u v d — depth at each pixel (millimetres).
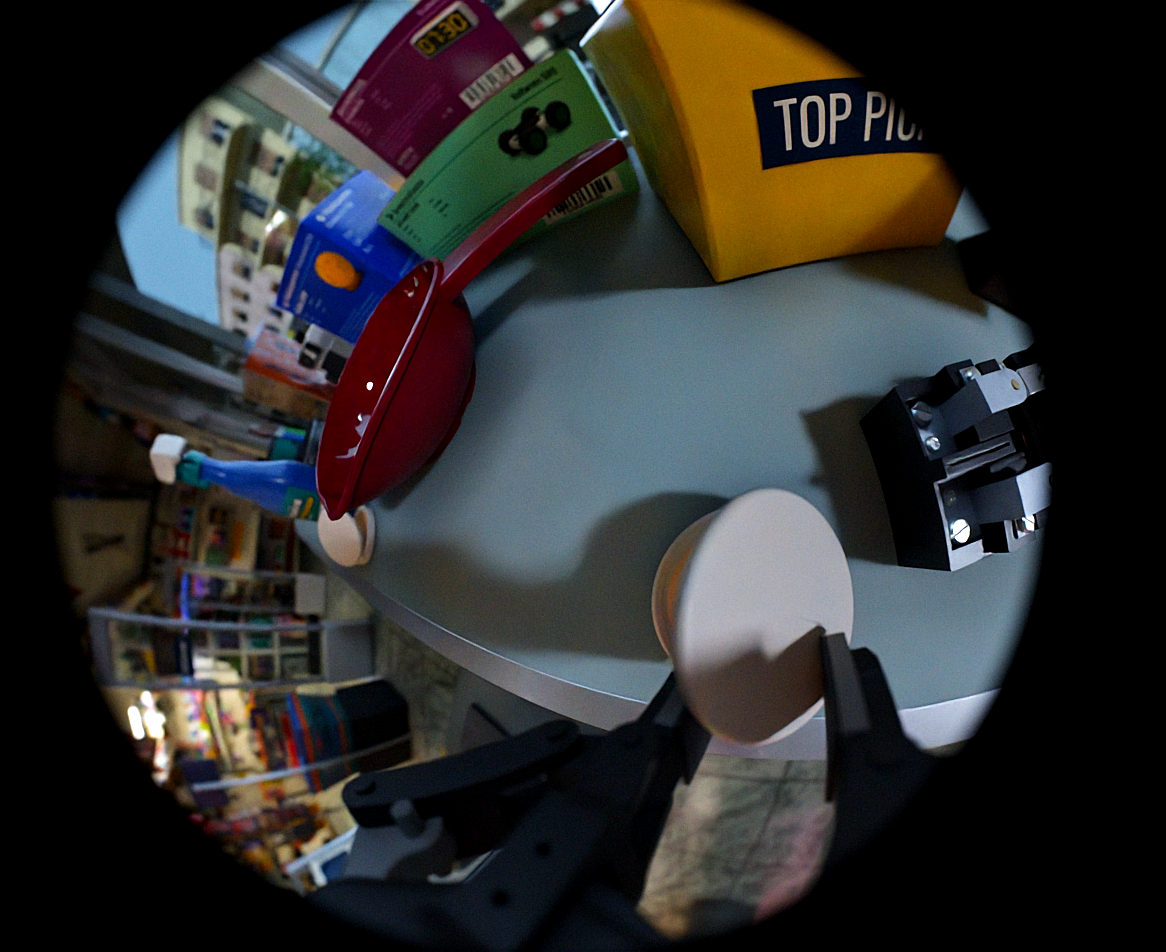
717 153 51
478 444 189
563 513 136
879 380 62
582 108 105
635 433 125
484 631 145
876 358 63
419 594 189
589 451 137
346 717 733
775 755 51
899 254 50
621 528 117
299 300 244
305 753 500
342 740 659
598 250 175
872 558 55
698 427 108
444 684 857
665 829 315
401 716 908
